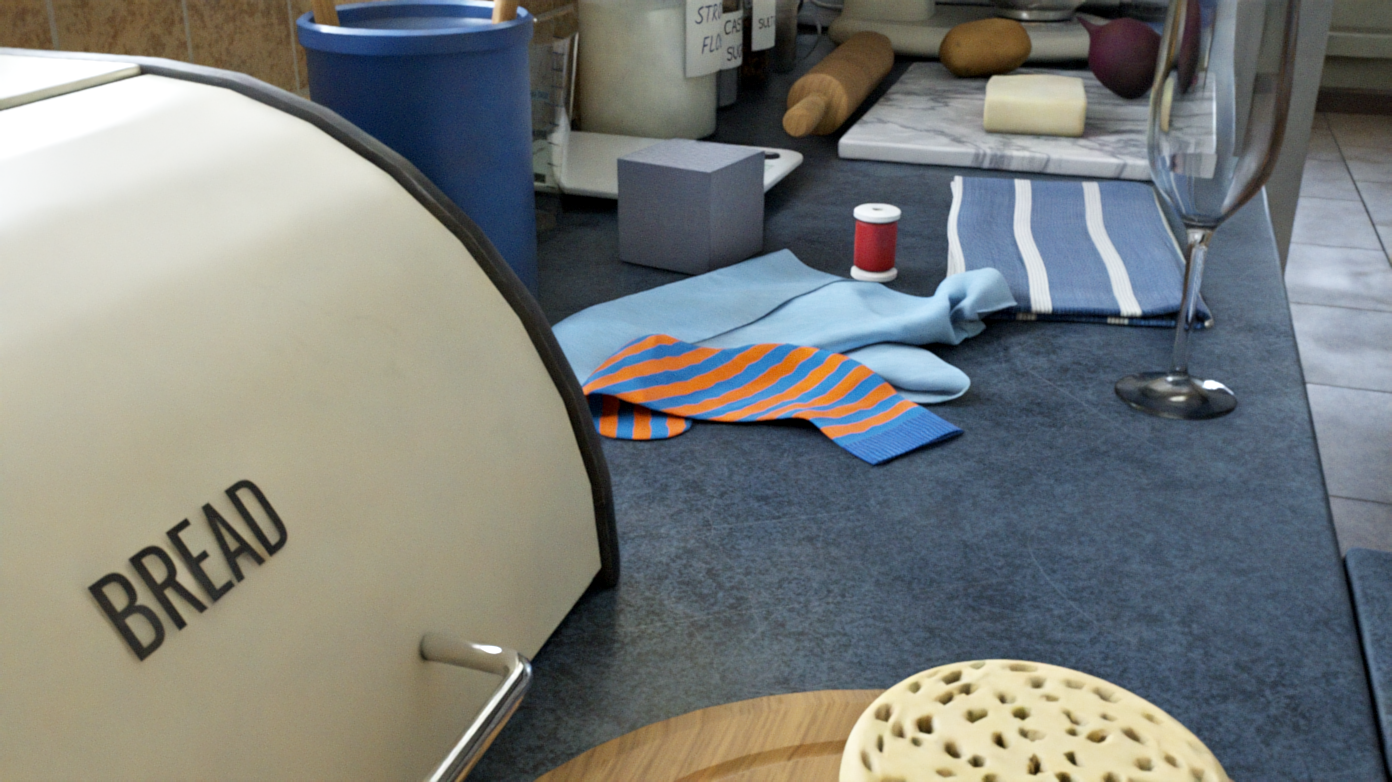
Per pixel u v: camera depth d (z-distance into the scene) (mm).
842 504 577
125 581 305
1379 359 3199
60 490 307
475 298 467
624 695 453
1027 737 328
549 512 467
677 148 881
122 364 342
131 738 294
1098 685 344
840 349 708
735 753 395
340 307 411
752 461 615
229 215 410
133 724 296
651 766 390
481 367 451
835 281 800
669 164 841
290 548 352
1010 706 336
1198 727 438
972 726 329
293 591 348
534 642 457
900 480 598
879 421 649
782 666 468
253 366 371
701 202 834
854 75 1256
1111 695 343
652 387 660
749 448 627
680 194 841
